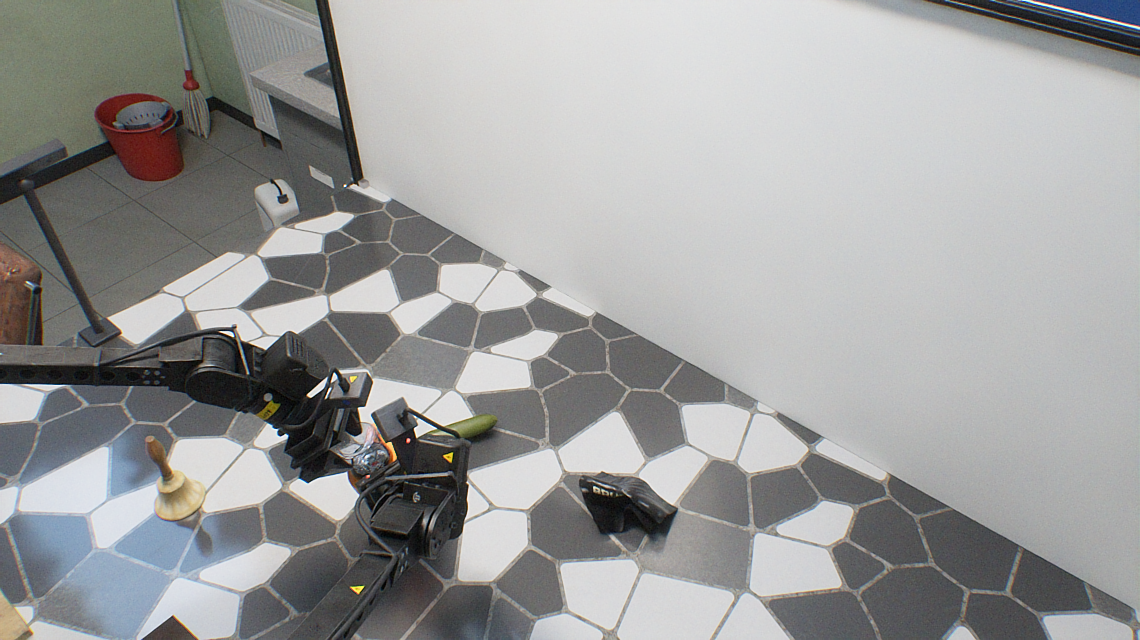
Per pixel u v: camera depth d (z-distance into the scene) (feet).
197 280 6.154
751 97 4.137
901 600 4.244
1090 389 3.754
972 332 3.999
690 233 4.885
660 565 4.401
